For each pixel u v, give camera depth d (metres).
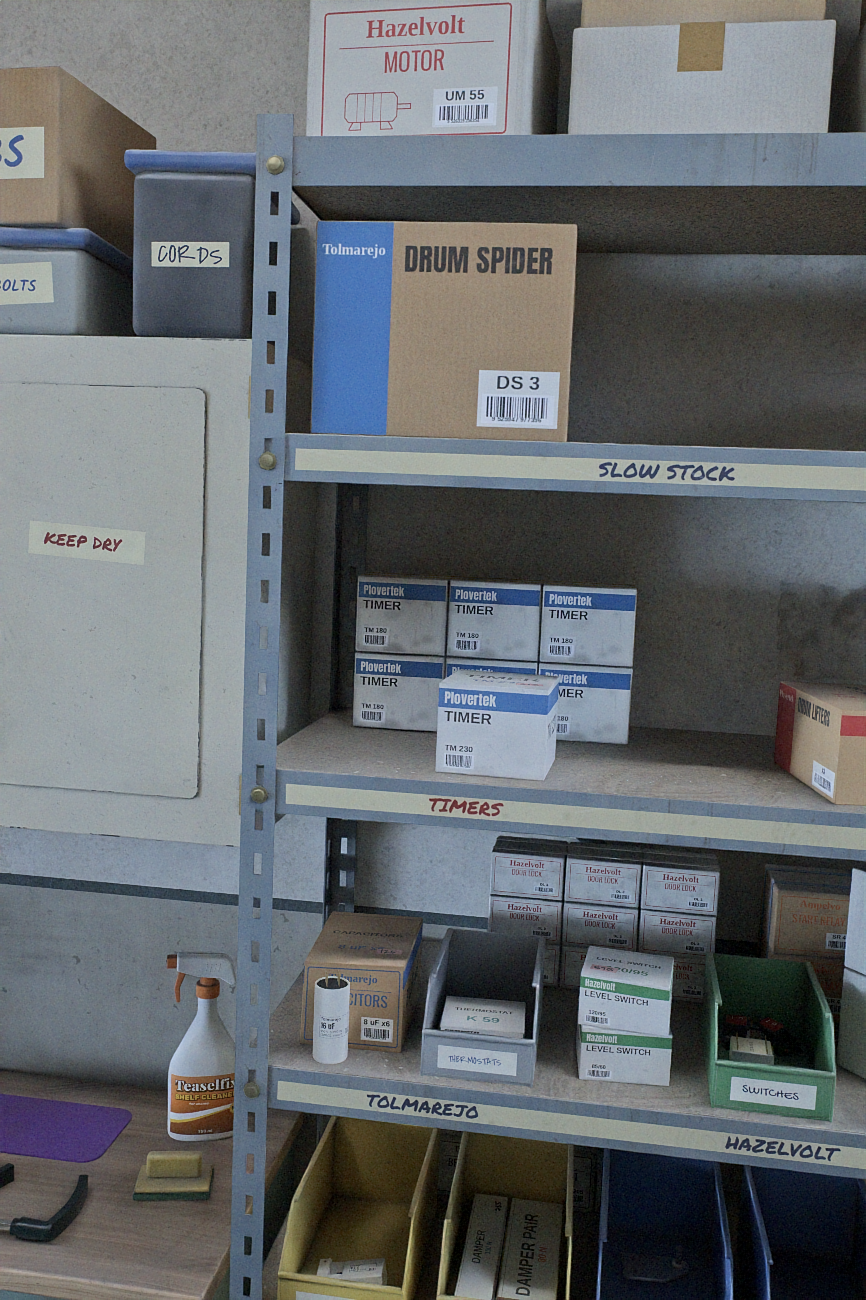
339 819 1.714
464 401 1.210
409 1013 1.410
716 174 1.130
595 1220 1.596
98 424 1.404
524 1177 1.578
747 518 1.593
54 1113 1.713
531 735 1.254
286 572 1.544
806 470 1.147
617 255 1.582
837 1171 1.219
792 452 1.148
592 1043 1.296
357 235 1.203
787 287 1.553
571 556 1.635
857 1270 1.492
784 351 1.562
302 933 1.757
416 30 1.288
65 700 1.449
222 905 1.772
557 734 1.491
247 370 1.372
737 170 1.127
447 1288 1.433
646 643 1.632
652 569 1.620
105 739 1.447
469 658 1.499
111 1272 1.369
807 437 1.570
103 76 1.662
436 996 1.380
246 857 1.278
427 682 1.507
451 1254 1.463
